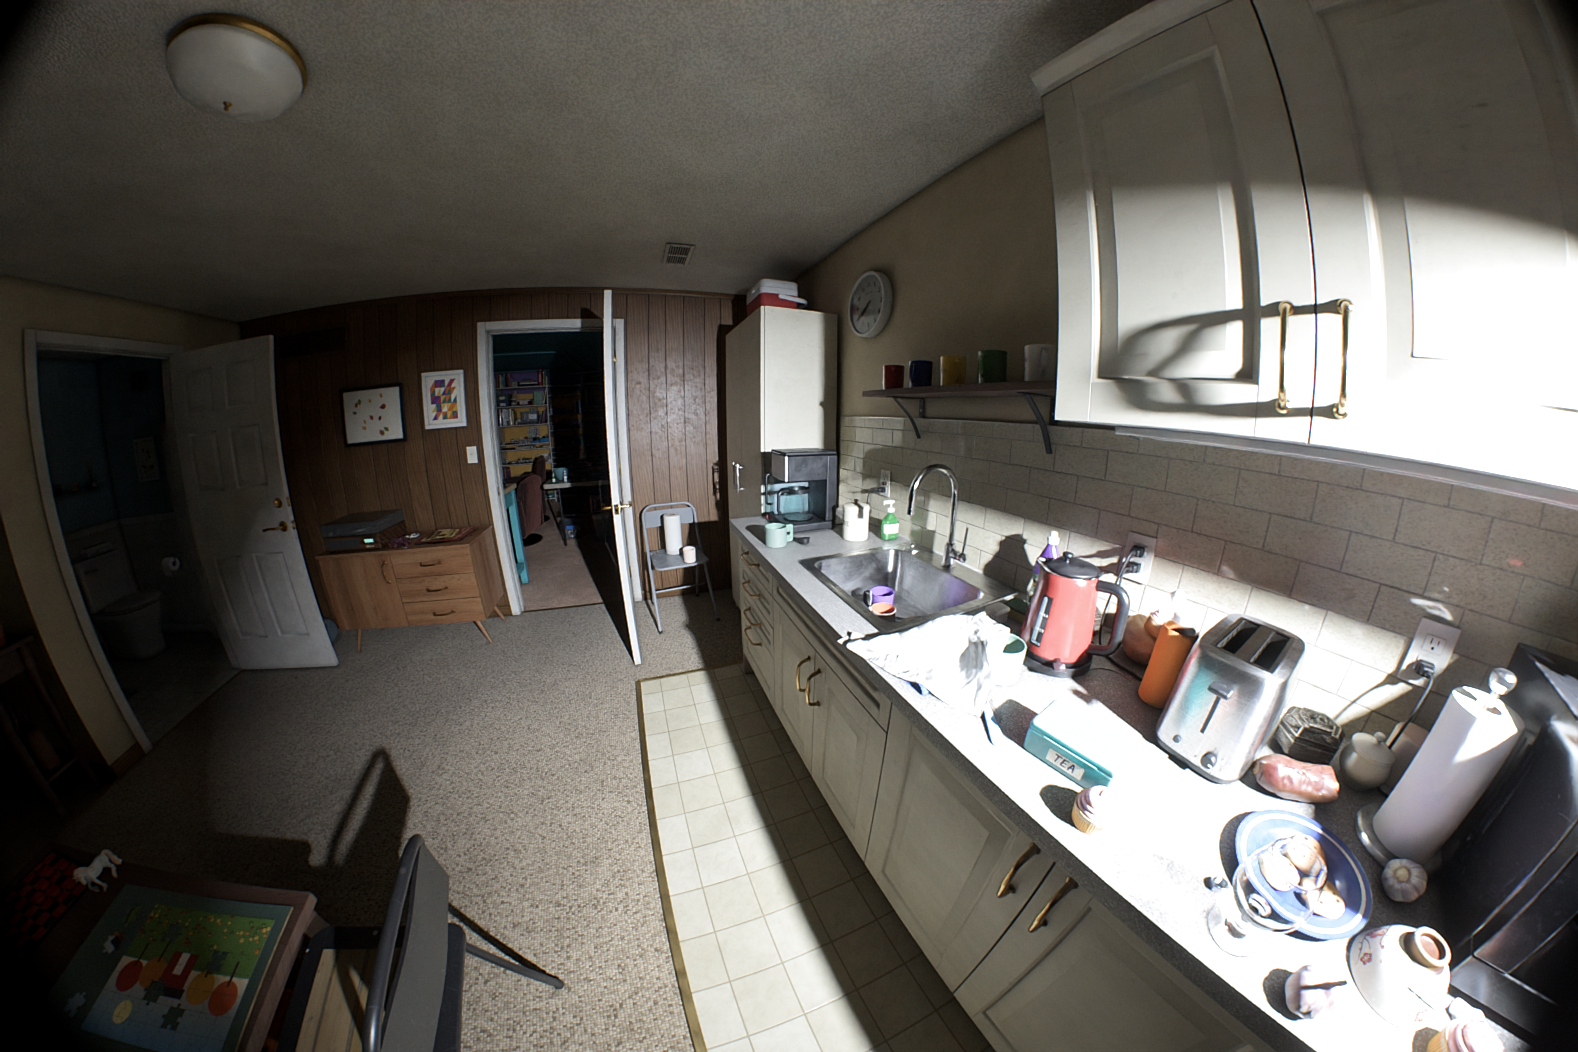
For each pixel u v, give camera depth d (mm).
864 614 962
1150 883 258
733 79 732
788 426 1930
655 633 2428
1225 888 208
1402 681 235
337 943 266
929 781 649
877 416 1719
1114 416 540
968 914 527
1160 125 349
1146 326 467
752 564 1590
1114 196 457
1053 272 867
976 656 696
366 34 301
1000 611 882
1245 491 524
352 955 262
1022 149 847
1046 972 346
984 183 1000
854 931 787
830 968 684
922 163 1088
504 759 1289
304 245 904
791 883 946
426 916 303
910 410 1505
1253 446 399
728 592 3074
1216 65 241
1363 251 178
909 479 1537
